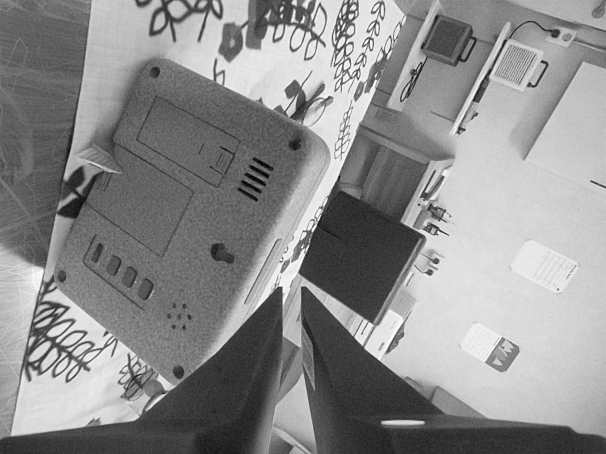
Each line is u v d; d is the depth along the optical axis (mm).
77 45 175
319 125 411
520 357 2549
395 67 2609
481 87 2166
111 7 179
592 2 2005
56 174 197
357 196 2142
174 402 72
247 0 245
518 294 2500
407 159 2506
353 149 2810
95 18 175
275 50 291
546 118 2300
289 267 545
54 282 226
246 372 81
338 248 1781
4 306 208
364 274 1742
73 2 166
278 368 109
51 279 223
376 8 391
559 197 2331
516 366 2568
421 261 2725
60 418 290
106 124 204
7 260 197
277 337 104
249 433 78
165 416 69
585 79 2099
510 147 2399
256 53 275
